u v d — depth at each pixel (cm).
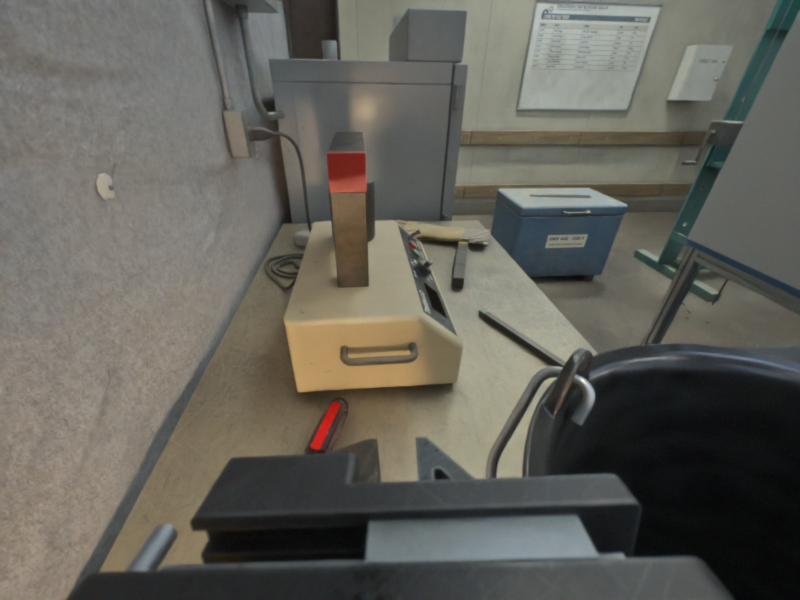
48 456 34.4
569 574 5.4
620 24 328.5
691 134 385.8
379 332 49.3
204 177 72.4
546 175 399.2
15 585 30.5
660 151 396.5
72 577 36.0
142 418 49.5
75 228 41.2
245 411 52.8
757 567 27.6
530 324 73.3
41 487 33.5
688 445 27.2
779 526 26.1
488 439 49.2
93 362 41.4
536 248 253.7
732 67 357.4
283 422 51.2
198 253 67.7
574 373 19.0
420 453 11.7
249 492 7.3
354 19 309.3
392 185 127.5
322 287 55.2
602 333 218.0
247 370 60.4
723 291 265.8
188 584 5.6
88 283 42.4
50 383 35.4
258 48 114.3
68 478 36.3
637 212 434.0
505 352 65.4
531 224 243.3
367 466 9.7
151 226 54.4
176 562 36.1
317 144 118.0
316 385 53.6
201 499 41.6
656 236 363.7
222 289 77.4
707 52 334.9
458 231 111.0
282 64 105.4
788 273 107.5
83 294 41.5
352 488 7.2
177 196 61.9
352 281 54.7
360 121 115.5
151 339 52.2
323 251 67.2
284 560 7.2
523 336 67.4
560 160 391.6
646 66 349.8
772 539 26.6
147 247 53.1
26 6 33.9
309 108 112.2
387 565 5.7
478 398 55.6
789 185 106.4
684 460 27.8
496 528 6.5
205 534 38.4
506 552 6.0
